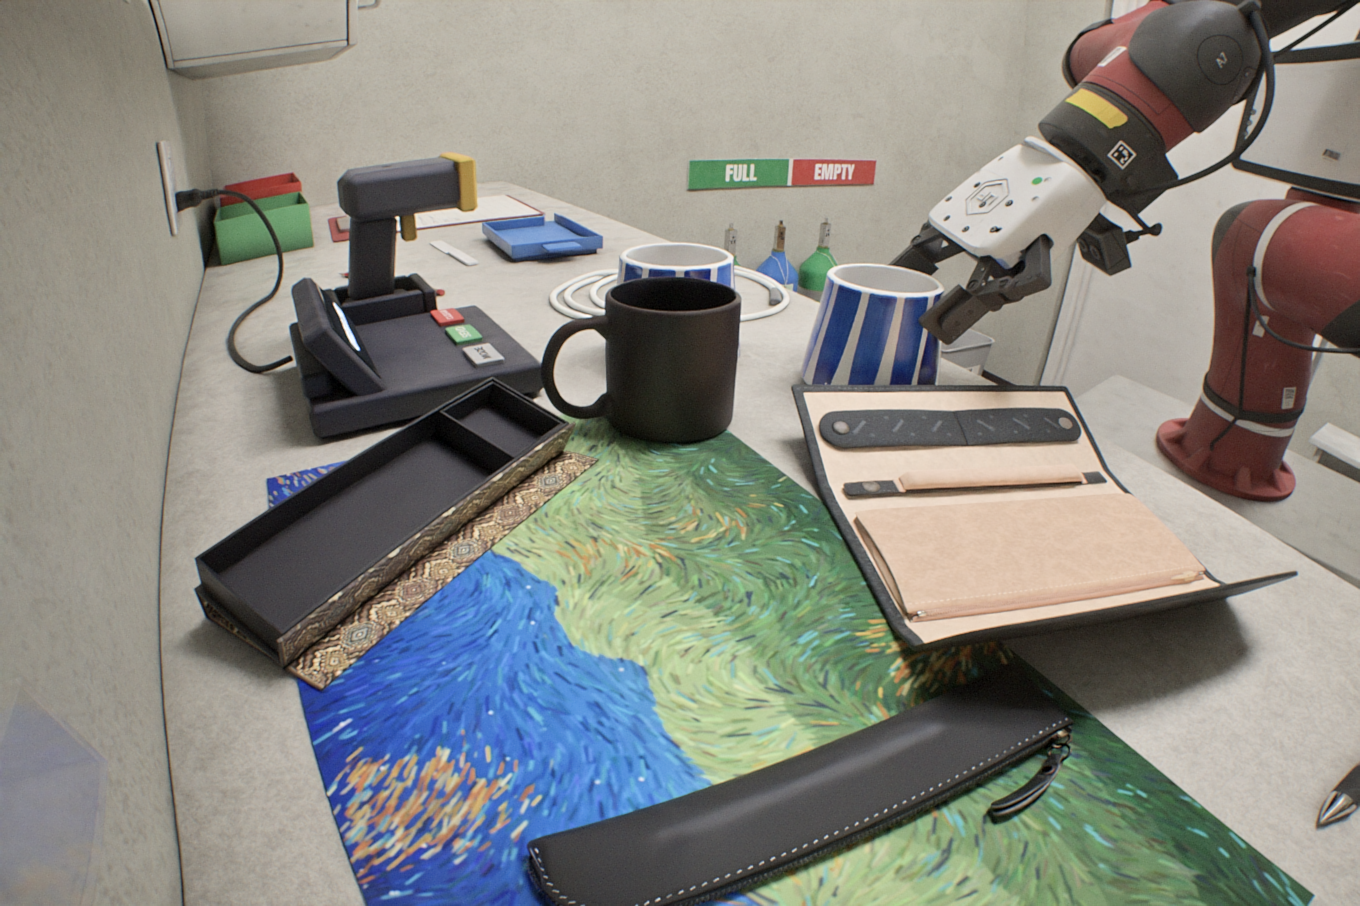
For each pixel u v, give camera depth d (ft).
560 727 0.864
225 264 2.867
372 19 3.567
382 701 0.875
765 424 1.598
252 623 0.893
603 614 1.052
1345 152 1.722
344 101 3.821
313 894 0.610
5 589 0.507
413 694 0.892
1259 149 2.042
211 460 1.389
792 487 1.369
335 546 1.069
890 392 1.515
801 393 1.484
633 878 0.640
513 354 1.669
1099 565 1.129
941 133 6.324
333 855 0.662
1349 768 0.741
